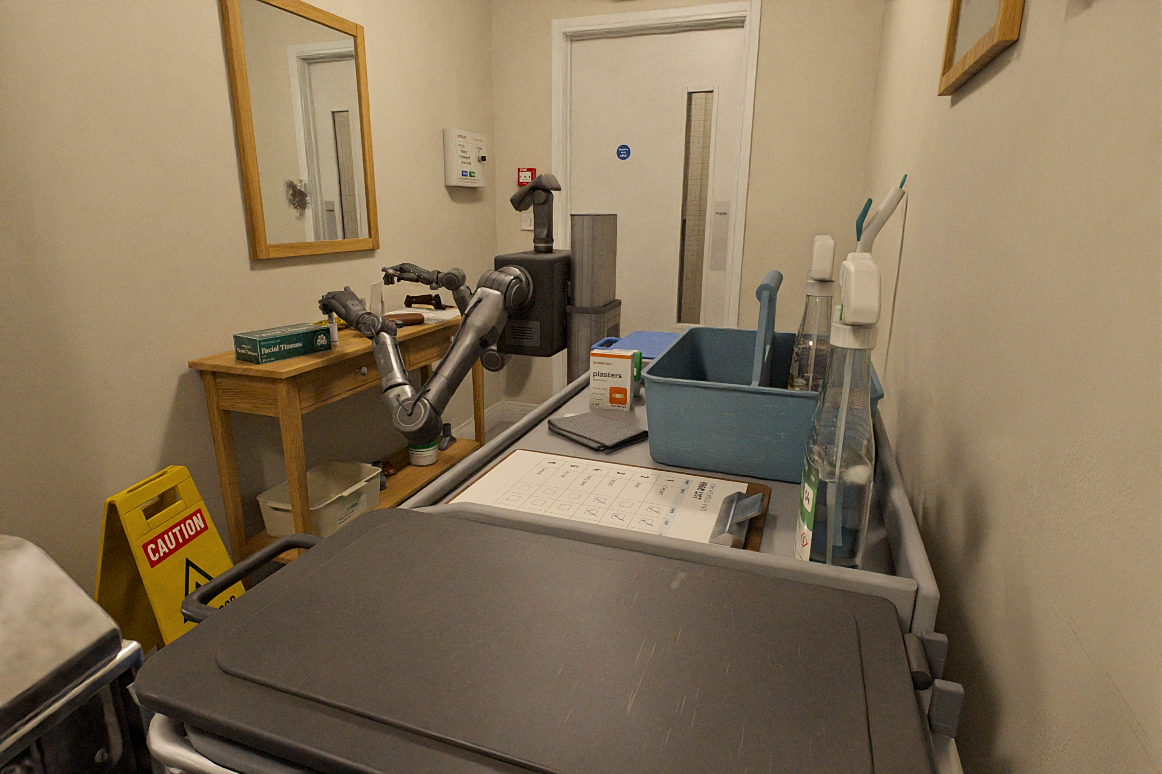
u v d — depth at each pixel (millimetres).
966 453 784
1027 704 529
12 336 1414
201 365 1788
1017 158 701
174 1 1689
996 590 630
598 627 431
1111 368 445
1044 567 523
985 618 654
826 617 443
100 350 1595
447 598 462
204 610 456
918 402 1117
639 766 323
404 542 539
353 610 447
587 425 925
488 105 3326
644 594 468
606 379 1029
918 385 1132
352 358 1993
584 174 3376
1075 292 516
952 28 1058
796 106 2897
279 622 434
